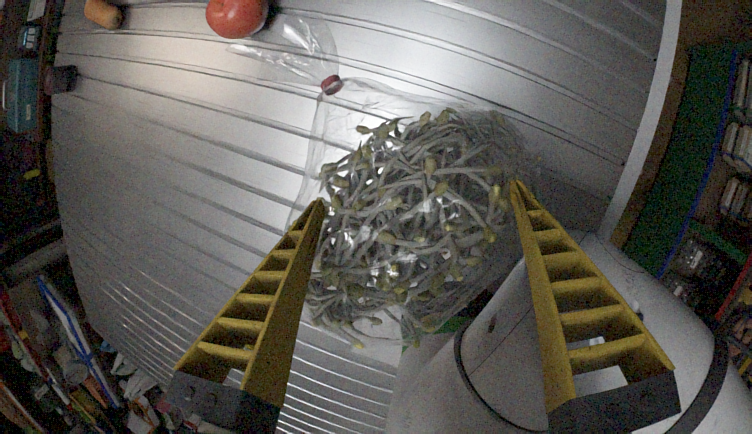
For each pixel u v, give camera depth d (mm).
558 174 367
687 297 815
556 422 56
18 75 431
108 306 699
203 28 379
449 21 325
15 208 1551
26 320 766
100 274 650
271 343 87
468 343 218
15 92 445
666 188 971
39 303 875
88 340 953
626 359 64
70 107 491
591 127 329
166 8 376
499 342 186
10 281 755
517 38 316
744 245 607
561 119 335
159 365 725
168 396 68
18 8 385
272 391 81
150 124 449
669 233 893
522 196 116
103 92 453
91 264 651
